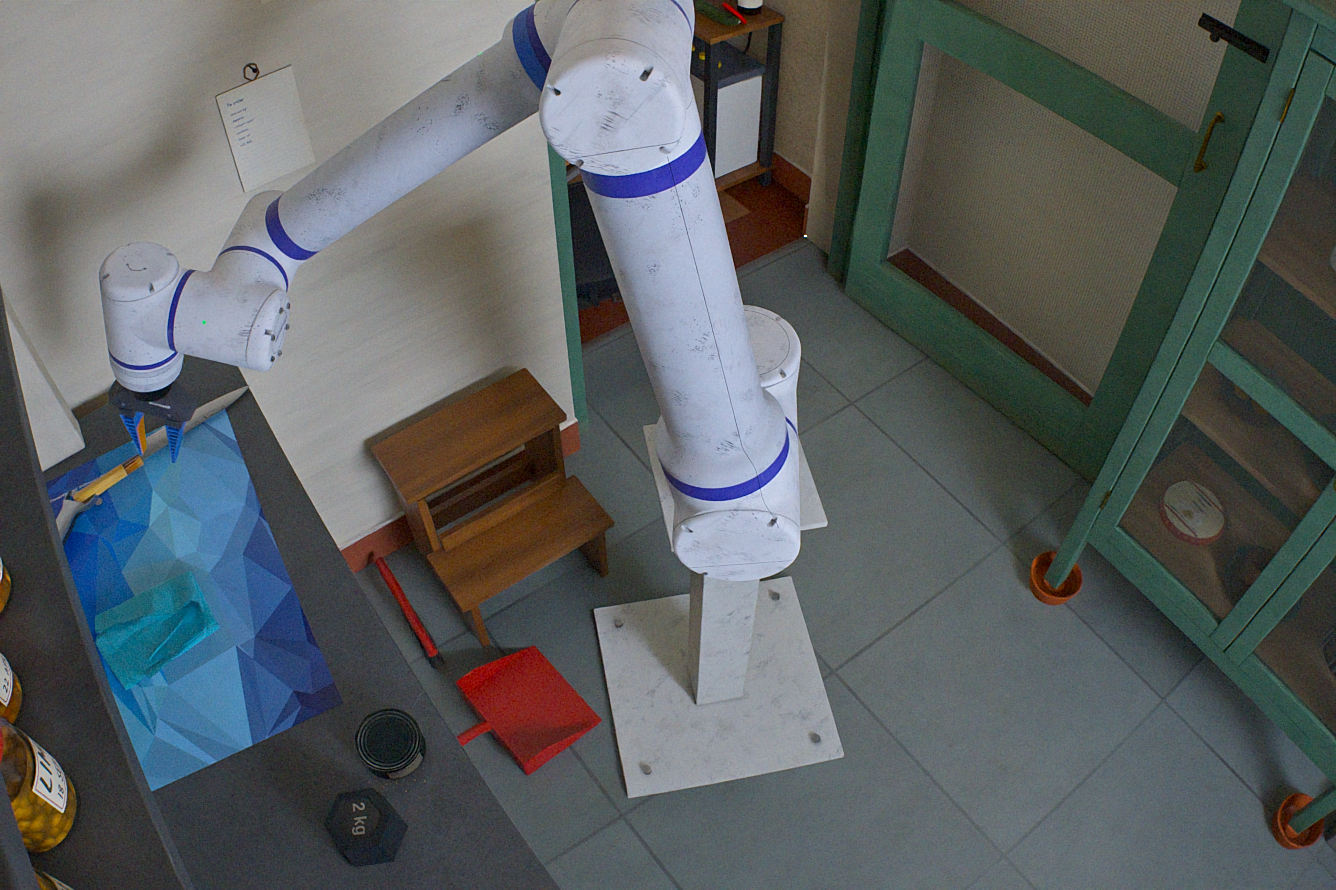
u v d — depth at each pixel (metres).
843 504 2.453
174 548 1.356
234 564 1.341
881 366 2.748
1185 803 1.918
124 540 1.362
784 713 2.091
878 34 2.319
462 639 2.218
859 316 2.873
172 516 1.392
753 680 2.142
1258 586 1.686
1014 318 2.671
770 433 1.158
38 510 0.885
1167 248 1.923
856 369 2.740
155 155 1.374
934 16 2.094
